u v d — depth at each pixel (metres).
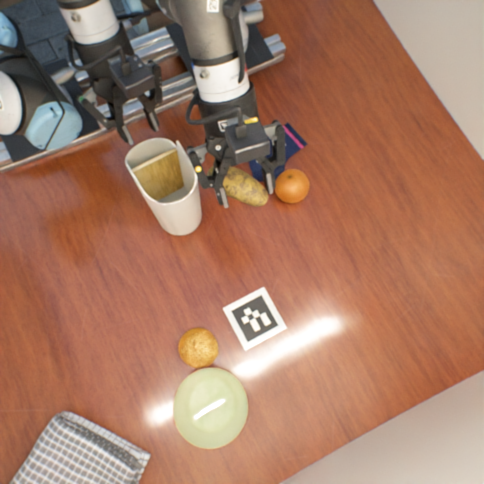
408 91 0.977
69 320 0.823
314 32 1.011
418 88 0.980
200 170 0.582
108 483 0.699
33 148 0.863
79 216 0.877
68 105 0.694
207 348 0.783
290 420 0.788
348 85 0.978
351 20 1.021
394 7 0.984
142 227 0.876
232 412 0.777
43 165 0.904
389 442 0.694
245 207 0.894
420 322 0.843
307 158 0.928
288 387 0.803
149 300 0.837
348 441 0.783
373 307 0.847
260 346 0.821
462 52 0.871
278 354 0.818
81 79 0.915
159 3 0.550
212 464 0.766
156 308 0.833
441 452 0.581
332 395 0.802
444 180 0.923
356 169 0.925
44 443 0.707
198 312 0.834
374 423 0.792
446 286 0.863
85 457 0.700
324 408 0.796
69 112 0.687
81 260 0.854
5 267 0.846
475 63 0.855
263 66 0.973
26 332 0.815
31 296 0.833
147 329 0.822
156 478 0.758
